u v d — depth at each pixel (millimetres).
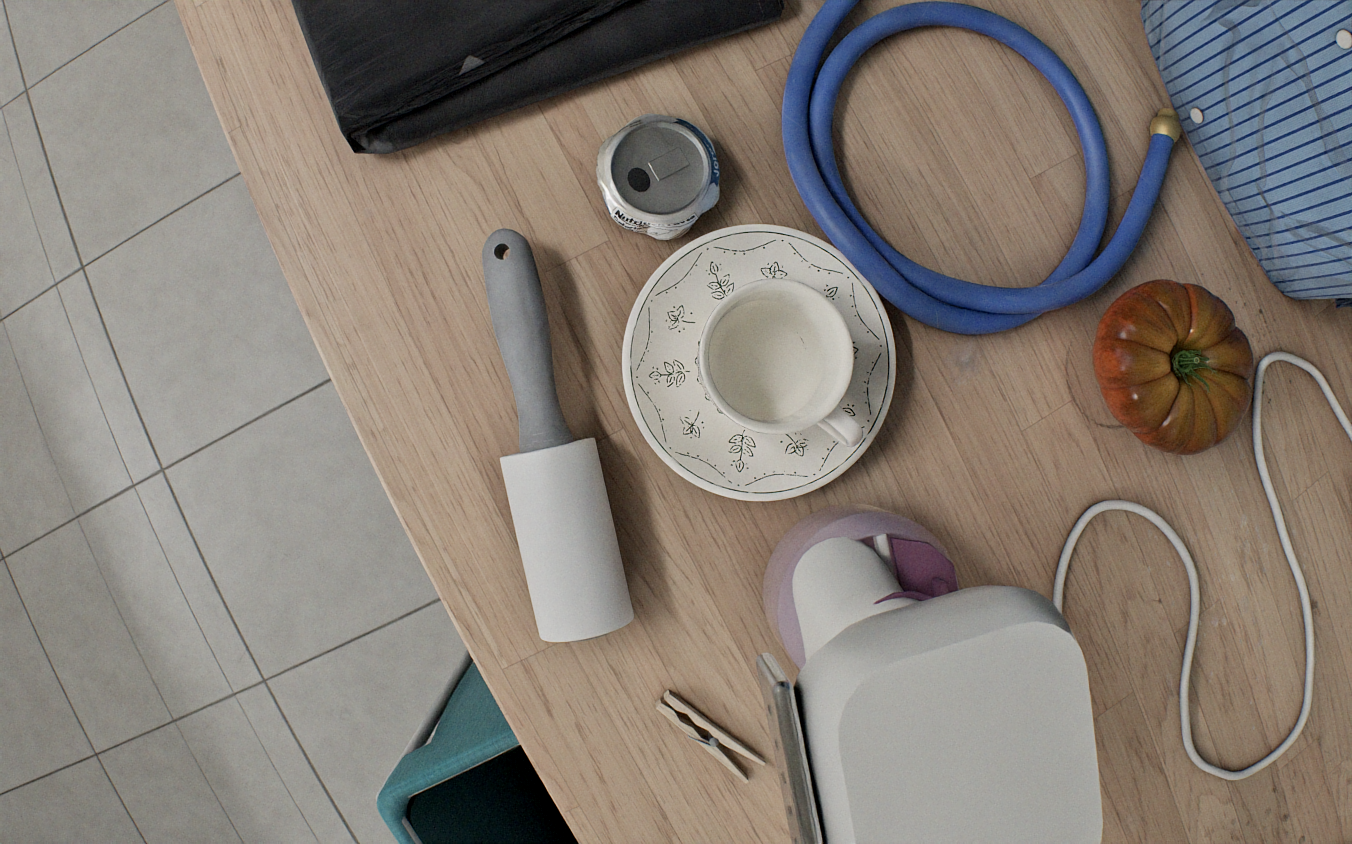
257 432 1406
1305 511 489
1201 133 489
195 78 1461
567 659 482
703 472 470
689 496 491
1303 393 497
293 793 1350
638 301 475
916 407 495
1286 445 493
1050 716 218
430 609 1382
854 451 468
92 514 1391
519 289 463
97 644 1370
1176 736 476
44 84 1461
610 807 474
